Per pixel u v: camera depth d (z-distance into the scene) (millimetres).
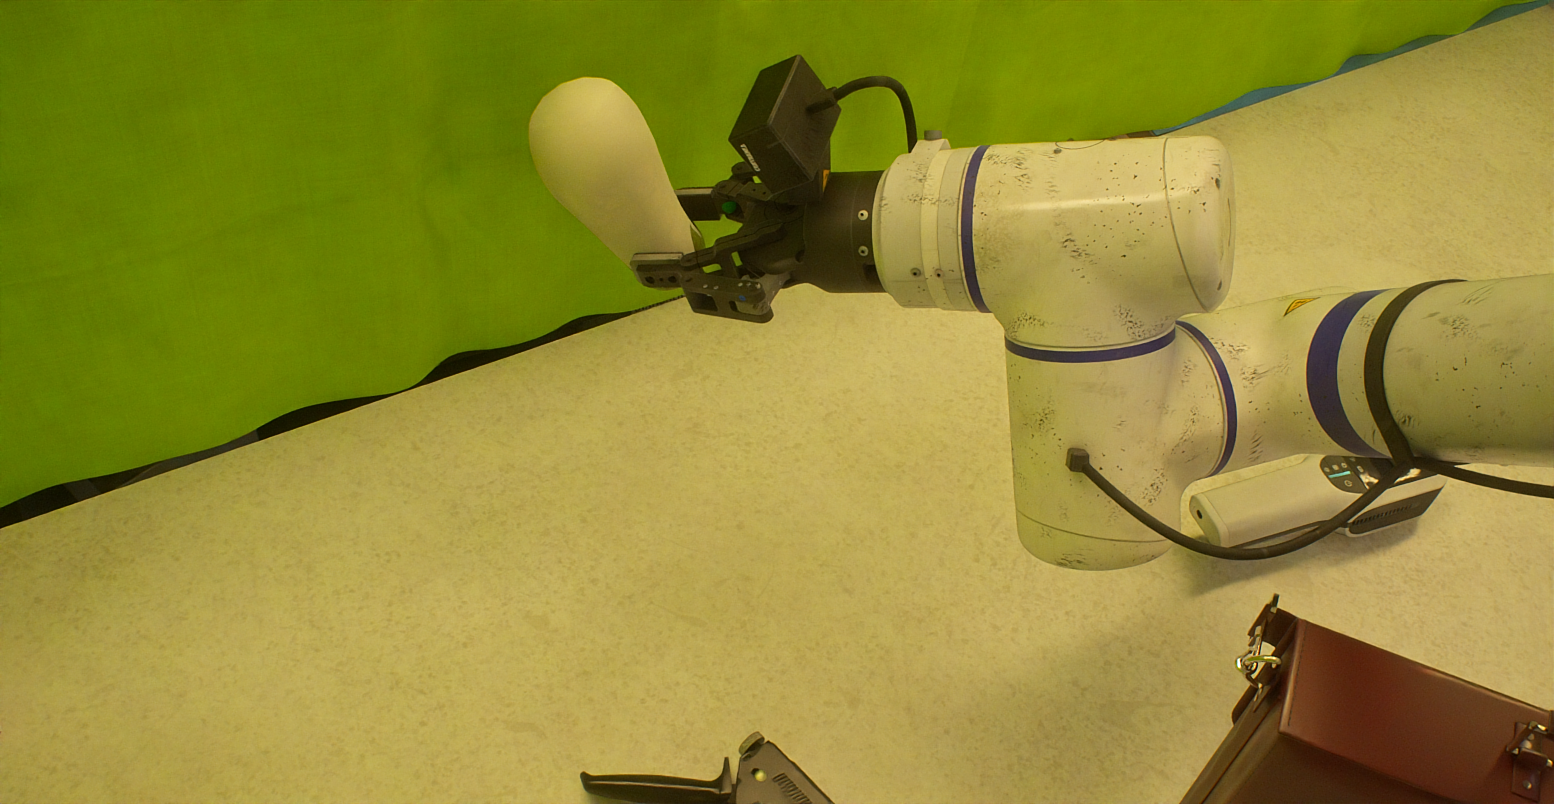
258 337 1109
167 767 989
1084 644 1134
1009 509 1207
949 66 1311
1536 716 805
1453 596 1204
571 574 1120
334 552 1108
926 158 909
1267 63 1582
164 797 976
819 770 1042
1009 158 879
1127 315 863
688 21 1094
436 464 1170
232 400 1132
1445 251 1474
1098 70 1414
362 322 1142
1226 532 1148
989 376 1297
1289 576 1198
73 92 890
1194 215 823
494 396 1219
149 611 1060
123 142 929
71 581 1068
